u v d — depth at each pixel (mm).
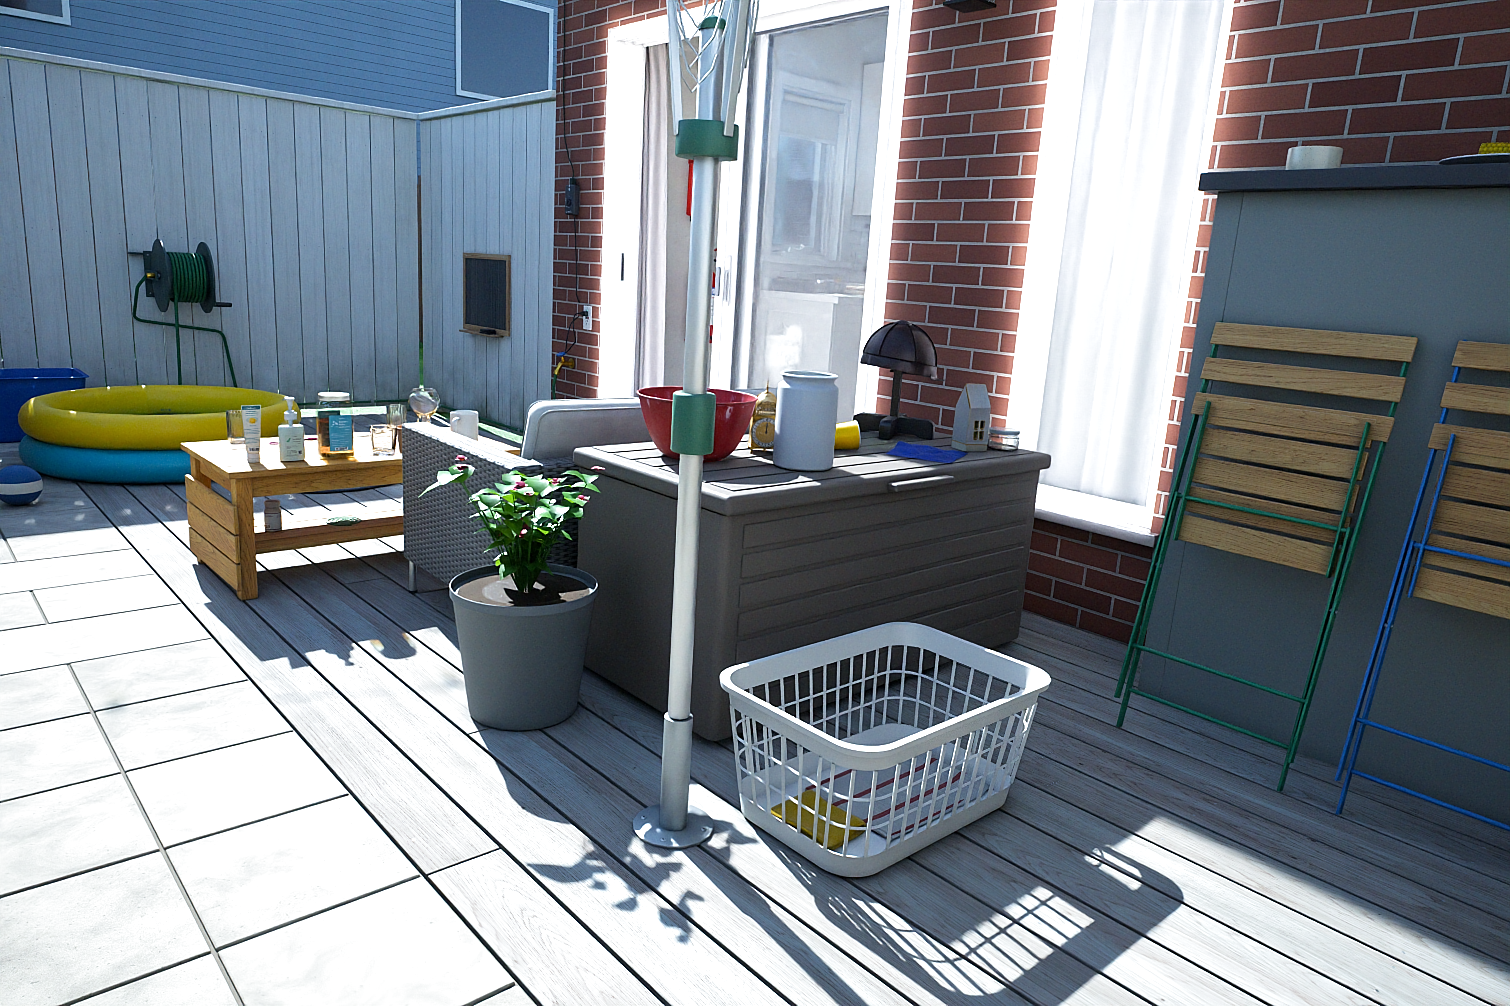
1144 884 1735
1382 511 2102
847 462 2389
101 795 1793
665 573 2157
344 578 3060
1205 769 2168
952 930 1569
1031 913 1625
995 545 2660
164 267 4995
